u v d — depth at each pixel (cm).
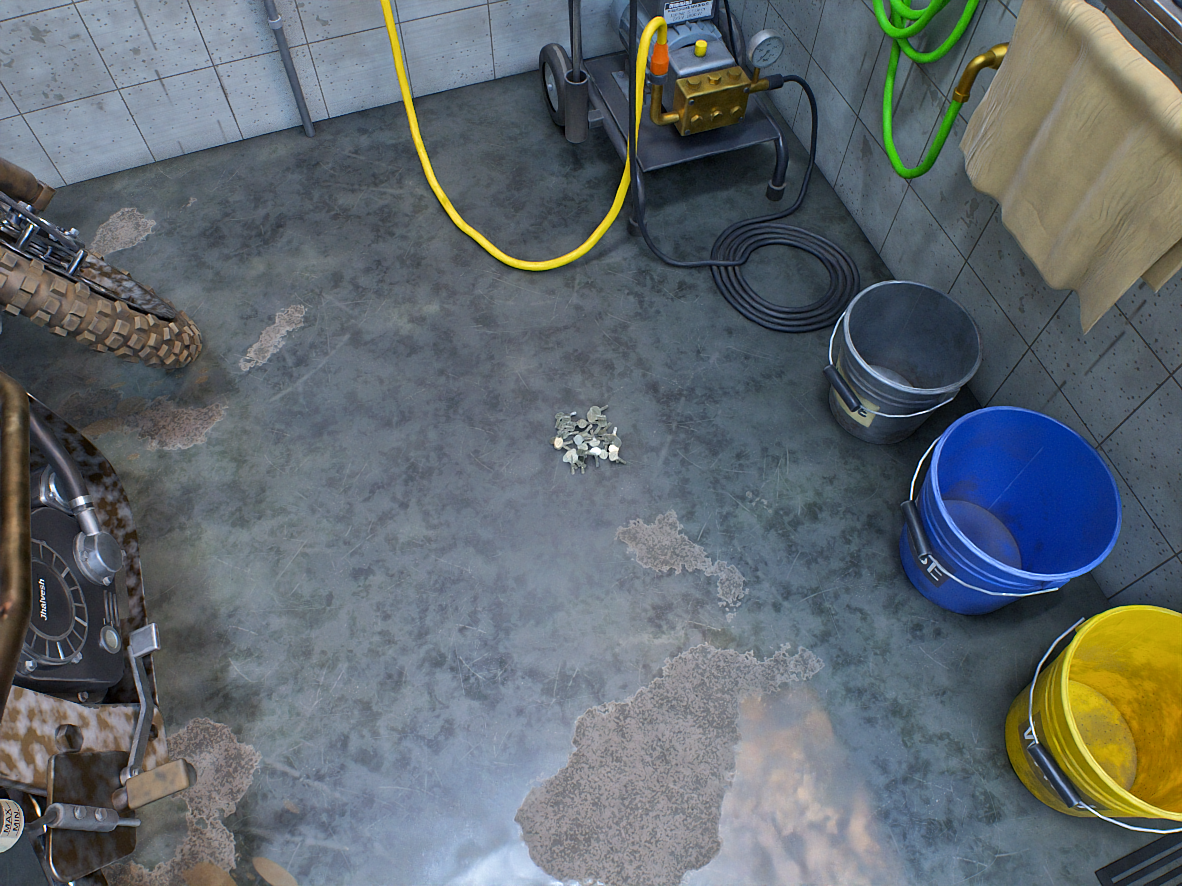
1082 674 134.0
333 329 169.0
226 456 155.1
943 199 154.2
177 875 121.5
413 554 146.4
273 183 188.3
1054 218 83.2
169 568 144.5
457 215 181.8
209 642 138.4
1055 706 113.4
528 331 169.2
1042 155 80.9
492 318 170.7
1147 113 69.4
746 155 193.9
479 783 128.6
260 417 159.1
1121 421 129.2
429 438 157.4
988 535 148.6
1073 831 125.6
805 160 193.4
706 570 145.6
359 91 195.4
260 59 180.2
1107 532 123.3
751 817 126.6
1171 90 67.6
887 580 145.0
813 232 181.2
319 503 150.8
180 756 129.7
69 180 187.2
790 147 195.4
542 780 128.9
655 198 187.0
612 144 195.0
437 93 203.0
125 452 155.2
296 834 124.6
